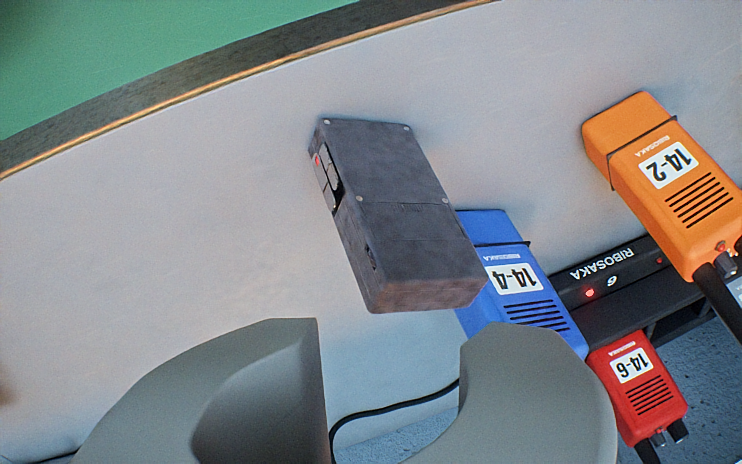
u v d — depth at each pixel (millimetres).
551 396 94
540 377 103
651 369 484
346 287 445
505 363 110
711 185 327
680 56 379
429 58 327
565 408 90
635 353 497
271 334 134
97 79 386
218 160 334
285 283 422
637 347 500
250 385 112
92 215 331
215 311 421
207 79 303
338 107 333
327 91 324
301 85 316
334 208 306
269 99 316
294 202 373
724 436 559
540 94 369
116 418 91
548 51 346
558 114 386
